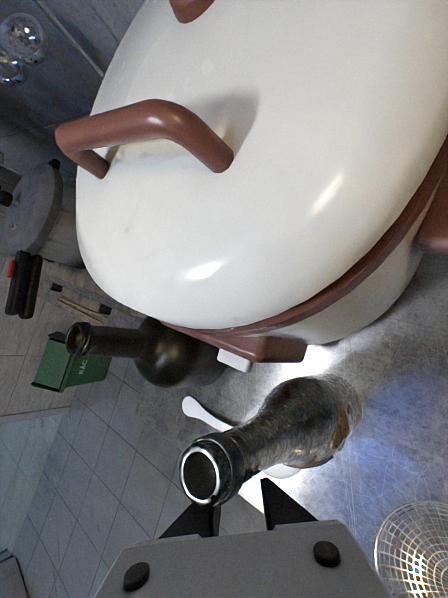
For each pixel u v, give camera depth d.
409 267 0.220
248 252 0.124
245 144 0.127
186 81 0.158
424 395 0.279
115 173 0.183
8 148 1.184
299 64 0.120
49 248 0.682
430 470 0.267
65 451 1.962
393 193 0.112
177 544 0.079
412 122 0.105
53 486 1.954
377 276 0.167
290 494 0.329
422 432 0.275
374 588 0.060
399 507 0.259
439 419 0.270
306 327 0.195
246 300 0.131
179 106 0.110
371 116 0.106
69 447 1.947
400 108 0.105
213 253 0.130
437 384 0.276
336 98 0.109
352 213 0.110
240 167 0.127
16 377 1.713
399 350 0.298
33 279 0.665
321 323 0.198
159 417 0.460
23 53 0.453
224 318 0.147
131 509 1.539
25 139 1.026
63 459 1.956
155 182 0.157
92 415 1.882
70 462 1.908
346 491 0.299
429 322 0.289
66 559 1.733
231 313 0.141
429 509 0.263
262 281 0.125
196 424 0.418
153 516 1.451
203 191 0.136
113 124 0.124
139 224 0.160
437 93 0.104
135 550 0.079
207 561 0.071
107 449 1.737
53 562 1.789
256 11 0.137
